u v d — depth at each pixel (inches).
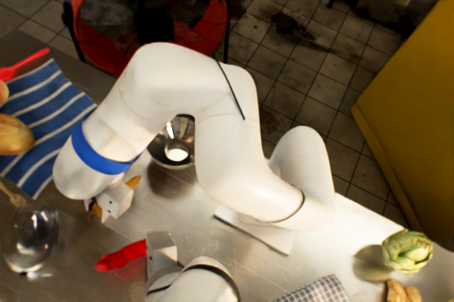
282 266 29.45
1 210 28.19
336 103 79.83
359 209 32.90
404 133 64.88
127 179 30.88
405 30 91.38
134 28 64.13
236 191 14.64
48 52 35.74
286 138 22.45
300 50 85.71
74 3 53.65
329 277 27.22
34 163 30.27
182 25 64.96
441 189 59.29
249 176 14.54
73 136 17.03
